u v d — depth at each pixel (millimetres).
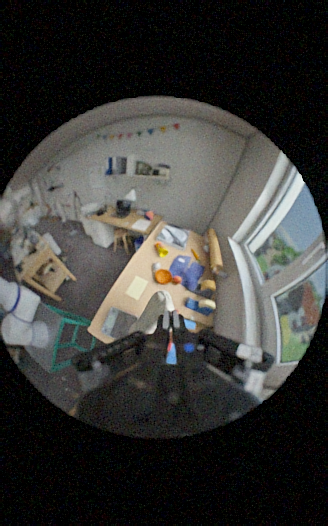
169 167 878
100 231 1530
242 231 571
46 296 1011
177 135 496
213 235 834
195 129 353
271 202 276
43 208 2549
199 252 936
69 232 2078
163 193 1292
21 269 386
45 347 224
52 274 1017
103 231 1562
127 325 437
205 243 1054
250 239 539
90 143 588
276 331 146
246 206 483
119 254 1870
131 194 1058
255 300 335
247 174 404
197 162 750
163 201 1404
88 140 520
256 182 317
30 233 494
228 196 837
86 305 1178
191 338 54
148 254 797
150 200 1456
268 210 319
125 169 1049
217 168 707
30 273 514
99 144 645
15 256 427
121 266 1710
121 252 1909
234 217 668
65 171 1040
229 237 688
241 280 405
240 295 407
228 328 382
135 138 604
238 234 608
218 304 582
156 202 1455
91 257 1708
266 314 237
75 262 1564
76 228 2220
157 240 917
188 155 708
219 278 705
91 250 1814
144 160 908
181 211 1438
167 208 1482
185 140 534
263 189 266
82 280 1393
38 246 625
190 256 803
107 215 1400
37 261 593
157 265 688
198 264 775
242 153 363
